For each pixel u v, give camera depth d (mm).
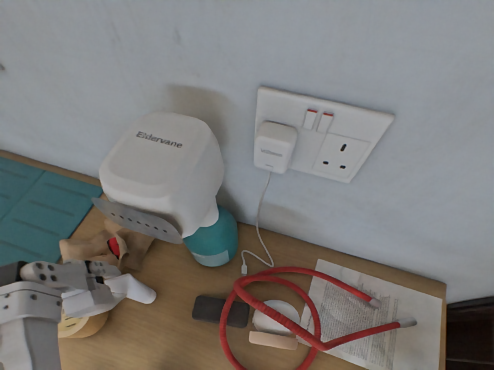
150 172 158
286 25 162
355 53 163
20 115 380
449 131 187
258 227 455
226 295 398
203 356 360
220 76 210
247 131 255
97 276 248
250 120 241
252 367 354
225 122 254
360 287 401
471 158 201
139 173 158
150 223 173
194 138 171
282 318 236
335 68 175
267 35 170
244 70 198
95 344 368
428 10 134
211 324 379
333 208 325
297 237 438
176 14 178
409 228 309
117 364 356
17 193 481
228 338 370
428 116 183
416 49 150
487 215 248
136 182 155
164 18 183
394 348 362
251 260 423
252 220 438
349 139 215
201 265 420
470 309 423
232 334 373
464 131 184
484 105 165
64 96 303
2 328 133
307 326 376
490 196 227
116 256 415
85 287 201
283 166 241
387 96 180
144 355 361
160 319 383
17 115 383
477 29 134
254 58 187
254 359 358
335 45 162
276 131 217
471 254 314
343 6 144
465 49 143
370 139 209
